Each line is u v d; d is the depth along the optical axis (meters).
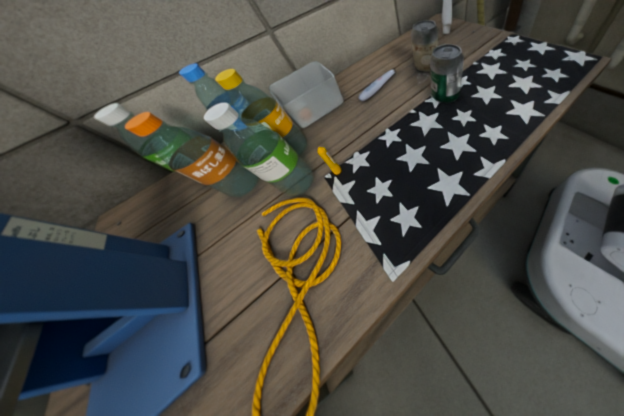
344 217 0.358
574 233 0.759
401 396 0.727
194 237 0.381
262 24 0.485
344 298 0.286
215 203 0.425
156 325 0.296
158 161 0.370
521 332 0.771
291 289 0.292
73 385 0.249
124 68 0.387
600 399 0.651
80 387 0.277
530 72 0.497
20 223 0.235
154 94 0.431
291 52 0.556
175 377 0.257
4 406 0.157
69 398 0.272
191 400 0.250
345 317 0.273
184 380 0.253
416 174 0.382
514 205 1.047
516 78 0.493
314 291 0.297
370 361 0.794
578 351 0.718
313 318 0.278
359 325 0.265
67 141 0.389
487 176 0.356
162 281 0.295
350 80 0.617
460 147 0.402
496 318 0.806
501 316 0.806
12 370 0.169
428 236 0.314
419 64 0.553
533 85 0.469
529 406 0.666
